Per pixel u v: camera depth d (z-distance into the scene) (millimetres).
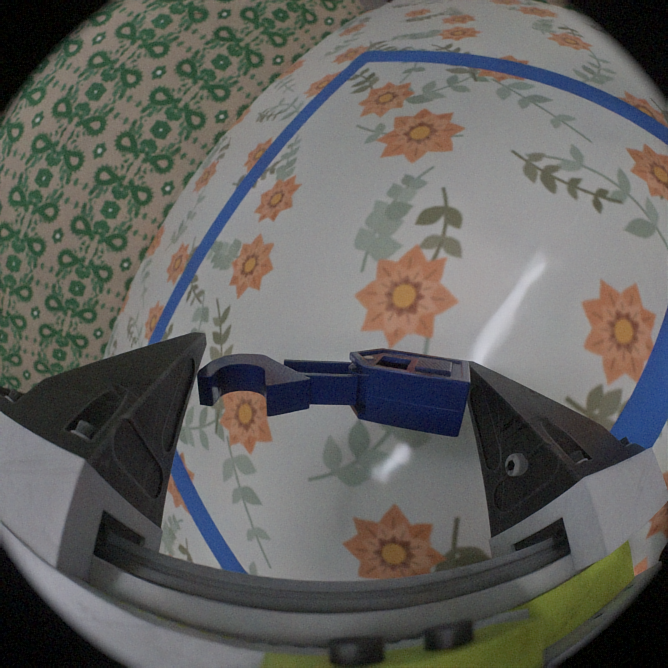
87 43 131
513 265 140
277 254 237
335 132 245
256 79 367
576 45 116
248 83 365
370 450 158
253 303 238
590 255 115
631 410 88
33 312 316
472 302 148
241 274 257
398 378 81
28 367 339
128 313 417
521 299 134
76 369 54
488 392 84
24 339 316
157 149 347
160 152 354
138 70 234
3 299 253
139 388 55
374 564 135
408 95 211
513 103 154
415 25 247
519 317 133
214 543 202
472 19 198
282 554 167
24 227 241
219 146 396
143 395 53
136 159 333
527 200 141
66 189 273
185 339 86
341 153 232
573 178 125
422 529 130
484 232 152
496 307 141
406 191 187
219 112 373
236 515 196
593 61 107
